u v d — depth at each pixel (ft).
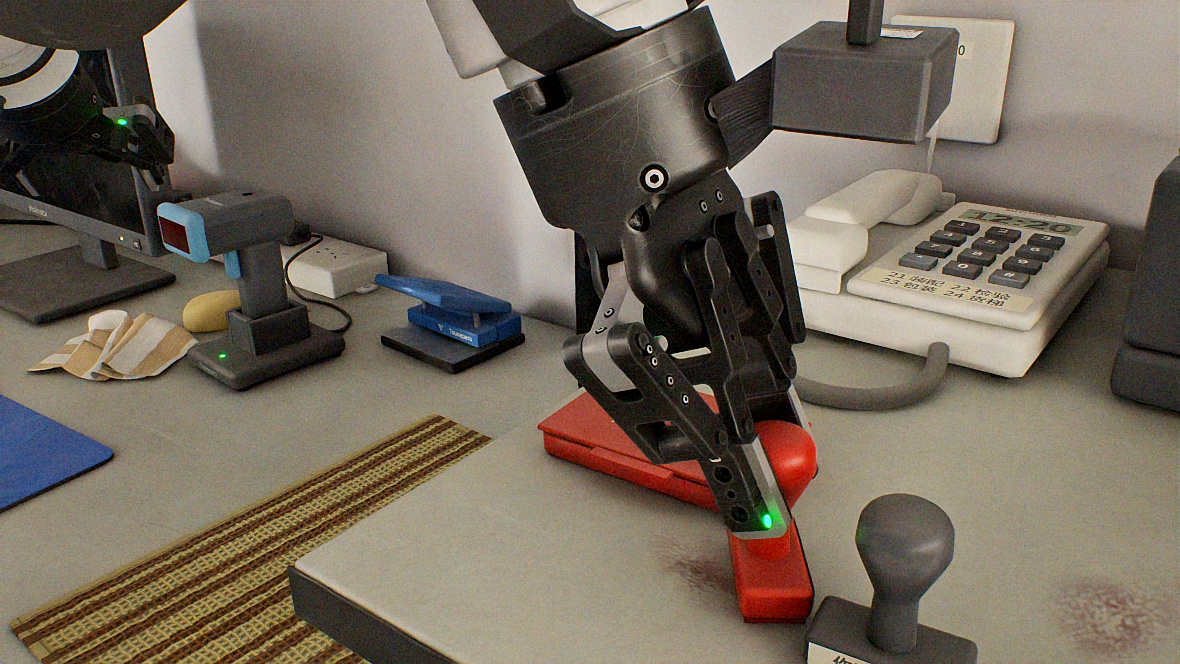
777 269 1.182
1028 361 1.657
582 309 2.802
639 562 1.243
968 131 2.293
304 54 3.795
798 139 2.628
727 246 1.065
